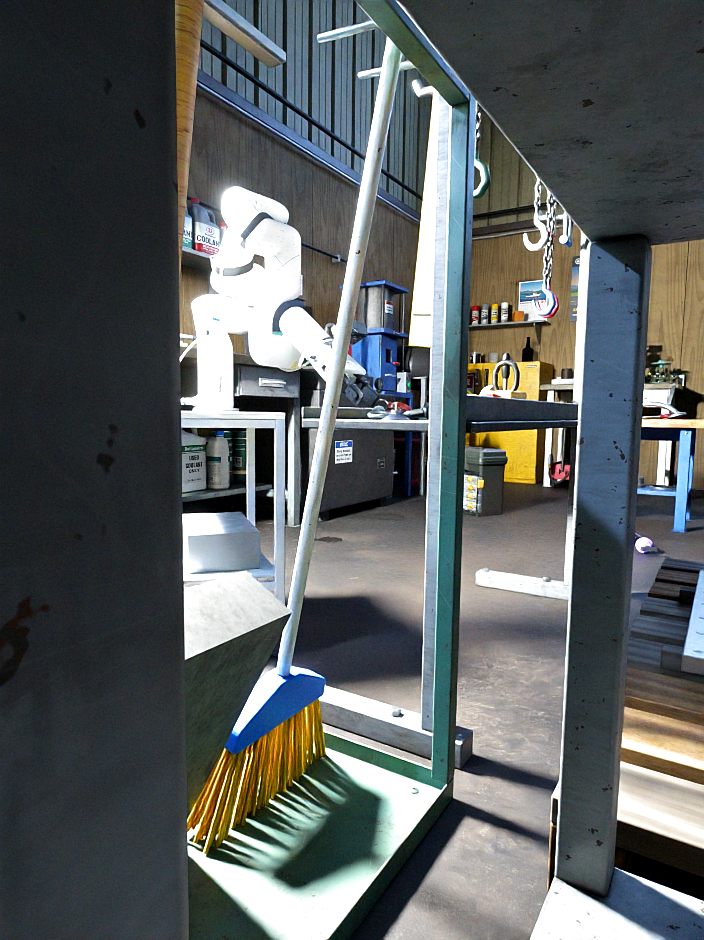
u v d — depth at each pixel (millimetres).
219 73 3739
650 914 454
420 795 997
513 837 912
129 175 67
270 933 729
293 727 1007
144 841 74
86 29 61
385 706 1210
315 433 3415
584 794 471
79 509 64
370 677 1457
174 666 77
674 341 5299
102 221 64
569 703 472
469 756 1114
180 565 78
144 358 70
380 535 3148
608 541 447
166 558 75
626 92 237
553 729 1227
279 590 1553
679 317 5264
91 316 64
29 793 61
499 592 2167
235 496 3622
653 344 5388
